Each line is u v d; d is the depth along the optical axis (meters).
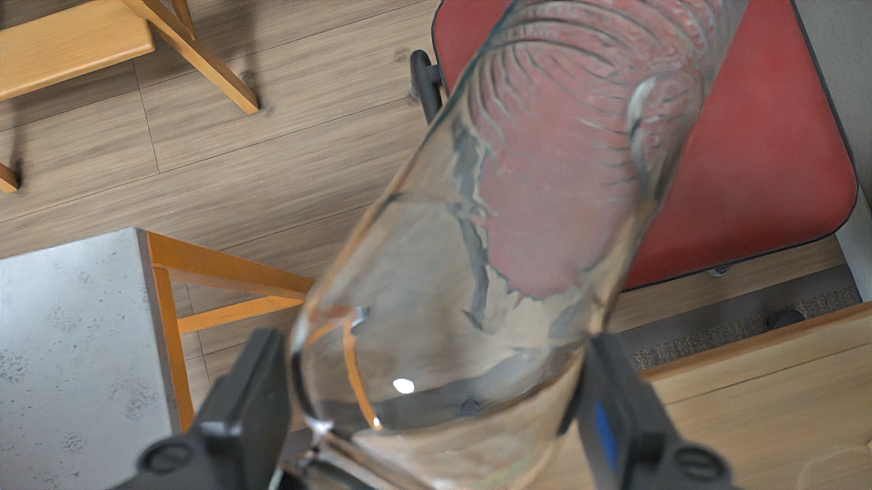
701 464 0.113
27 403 0.367
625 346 1.053
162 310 0.392
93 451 0.361
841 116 0.972
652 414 0.121
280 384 0.150
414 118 1.131
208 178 1.134
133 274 0.375
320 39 1.162
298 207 1.118
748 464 0.315
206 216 1.124
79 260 0.378
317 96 1.147
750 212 0.614
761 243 0.619
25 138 1.163
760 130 0.620
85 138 1.157
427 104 0.695
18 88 0.851
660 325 1.056
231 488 0.120
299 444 1.056
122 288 0.374
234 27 1.174
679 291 1.064
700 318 1.053
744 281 1.061
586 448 0.151
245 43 1.169
